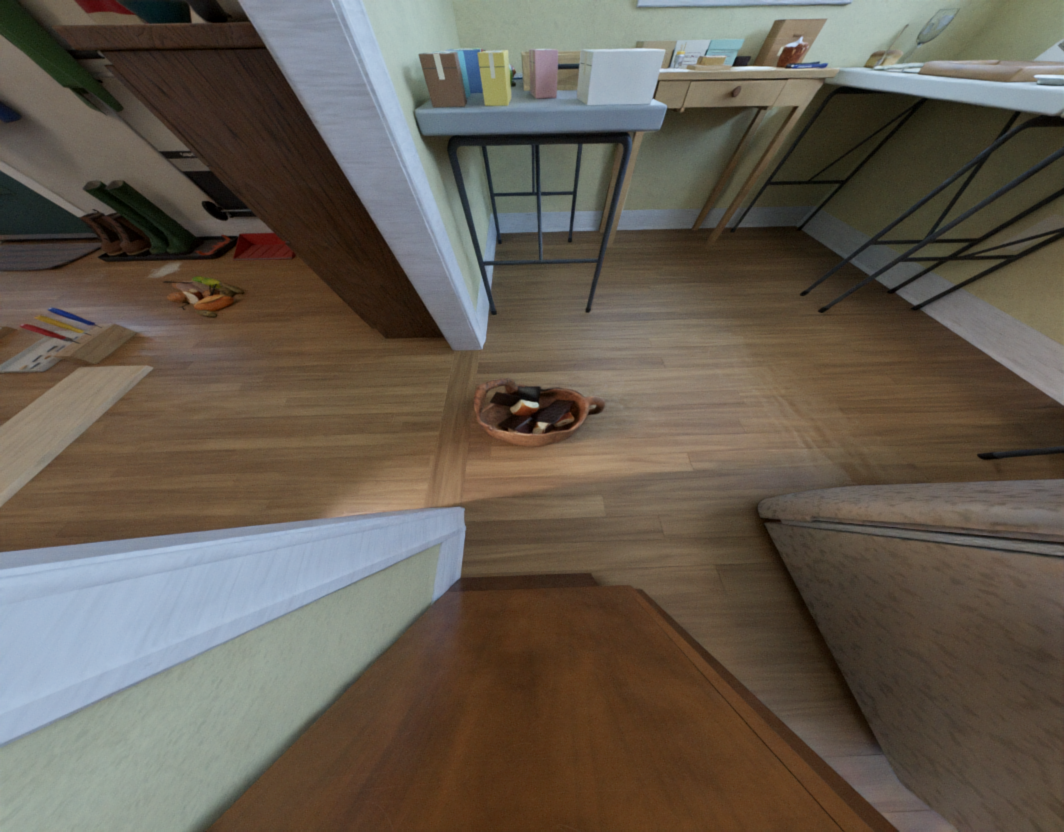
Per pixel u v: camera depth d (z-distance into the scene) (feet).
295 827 0.514
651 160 4.689
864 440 2.774
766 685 1.736
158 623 0.475
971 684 1.161
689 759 0.617
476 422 2.948
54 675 0.370
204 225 5.480
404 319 3.396
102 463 2.701
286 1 1.070
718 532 2.273
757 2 3.180
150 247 5.328
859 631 1.569
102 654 0.411
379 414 3.024
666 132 4.330
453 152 2.158
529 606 1.503
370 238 2.335
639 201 5.344
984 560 1.104
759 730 0.685
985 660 1.119
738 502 2.417
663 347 3.632
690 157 4.666
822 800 0.528
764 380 3.268
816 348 3.592
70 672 0.382
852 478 2.538
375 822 0.517
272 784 0.594
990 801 1.131
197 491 2.523
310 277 4.797
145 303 4.363
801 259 5.016
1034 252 3.167
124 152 4.343
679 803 0.531
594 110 1.819
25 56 3.398
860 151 4.665
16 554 0.496
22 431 2.856
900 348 3.577
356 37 1.169
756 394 3.142
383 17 1.488
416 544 1.423
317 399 3.159
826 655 1.817
